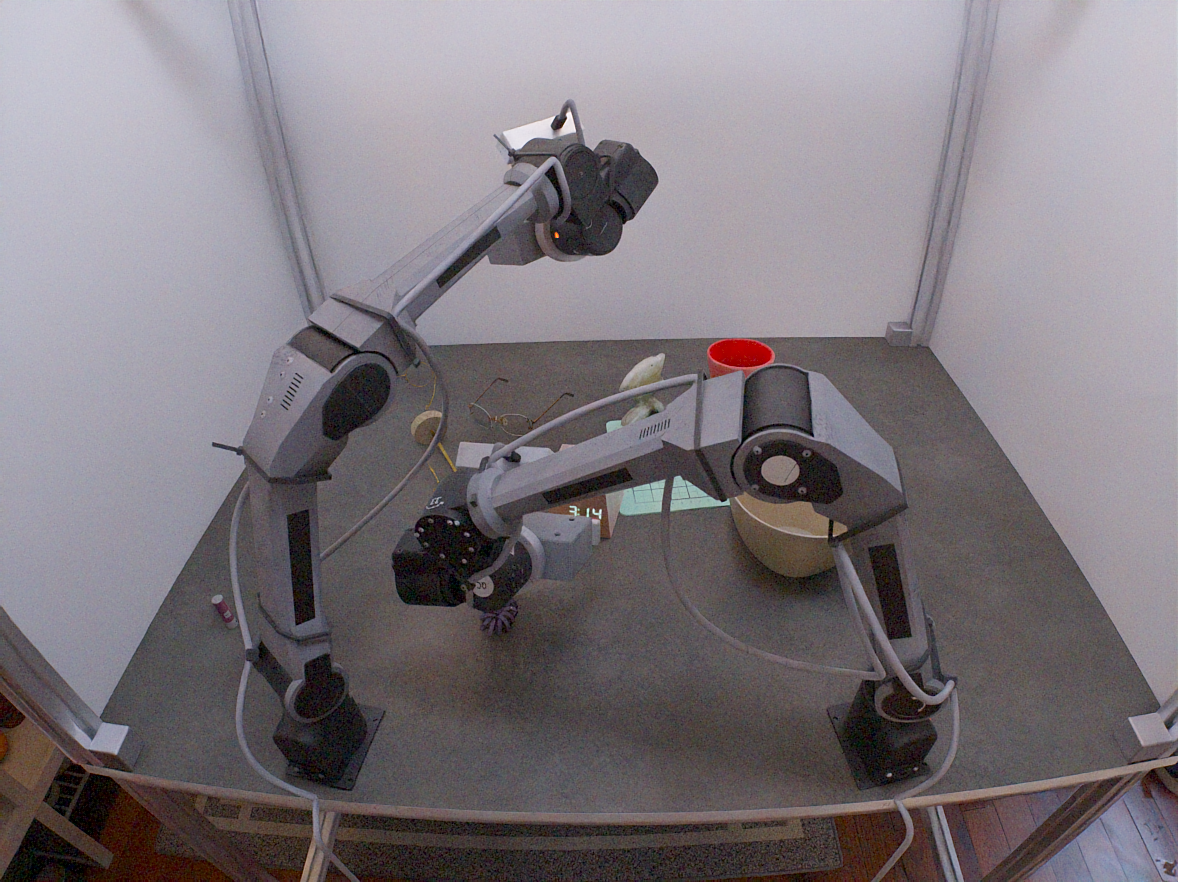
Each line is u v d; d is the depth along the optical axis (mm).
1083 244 766
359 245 1187
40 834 1118
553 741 649
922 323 1239
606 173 619
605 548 864
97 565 675
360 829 1323
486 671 718
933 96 1014
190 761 618
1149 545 661
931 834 1098
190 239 862
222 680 702
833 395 444
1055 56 770
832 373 1188
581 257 703
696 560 842
